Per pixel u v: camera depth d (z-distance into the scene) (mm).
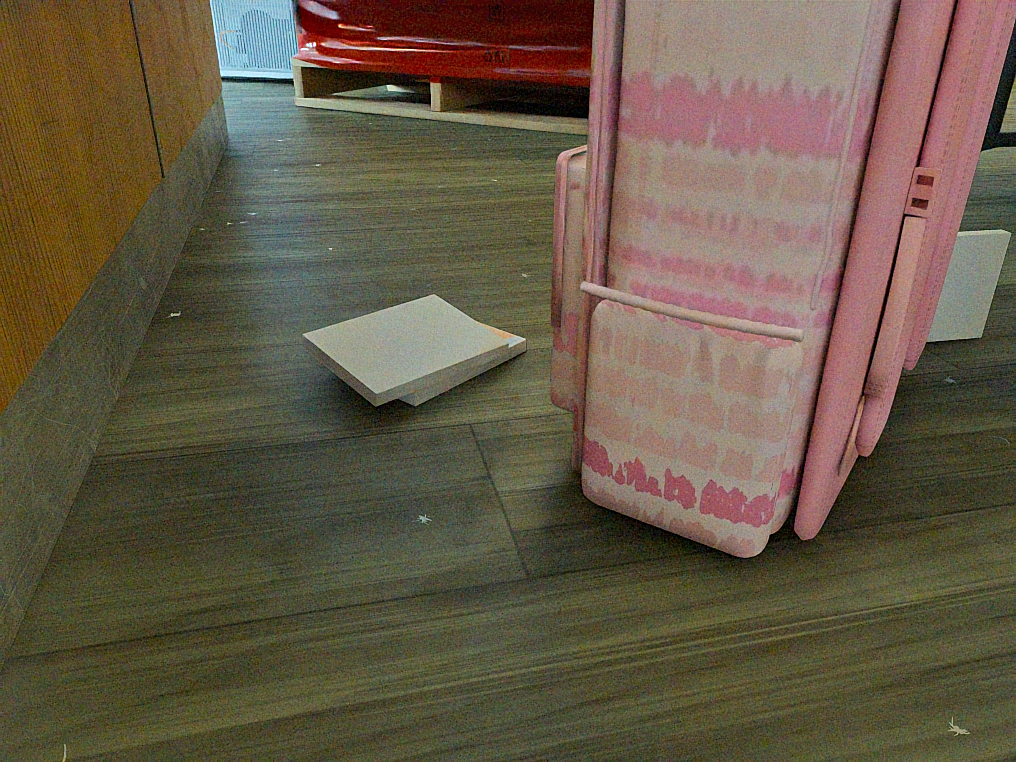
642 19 394
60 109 550
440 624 416
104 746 348
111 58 709
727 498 434
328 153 1540
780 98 370
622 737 355
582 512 505
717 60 379
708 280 423
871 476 546
